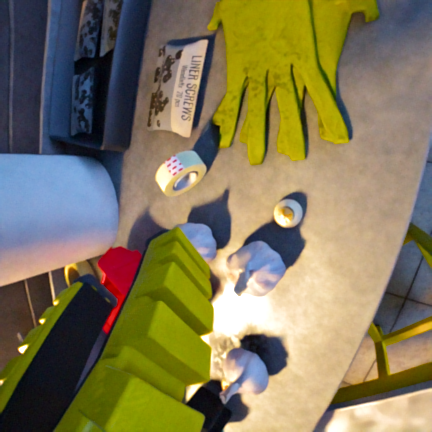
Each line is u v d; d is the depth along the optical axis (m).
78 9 0.326
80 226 0.301
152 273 0.061
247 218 0.245
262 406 0.277
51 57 0.344
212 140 0.251
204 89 0.245
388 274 0.183
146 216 0.325
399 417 0.250
